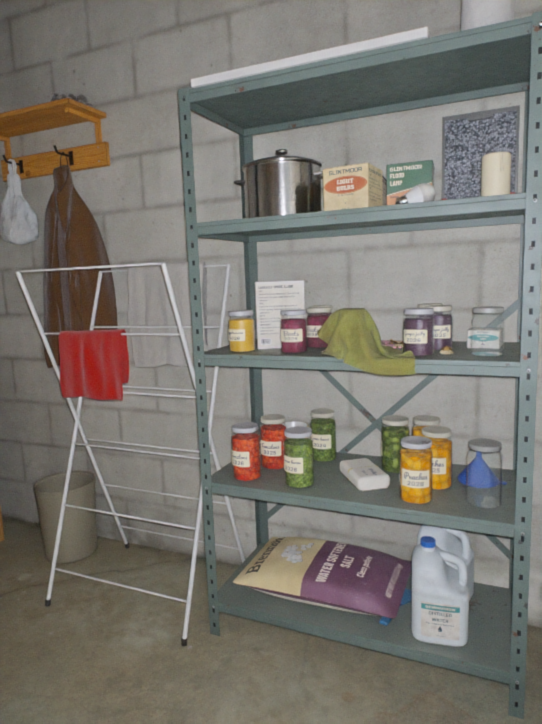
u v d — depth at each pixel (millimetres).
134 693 1465
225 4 1782
